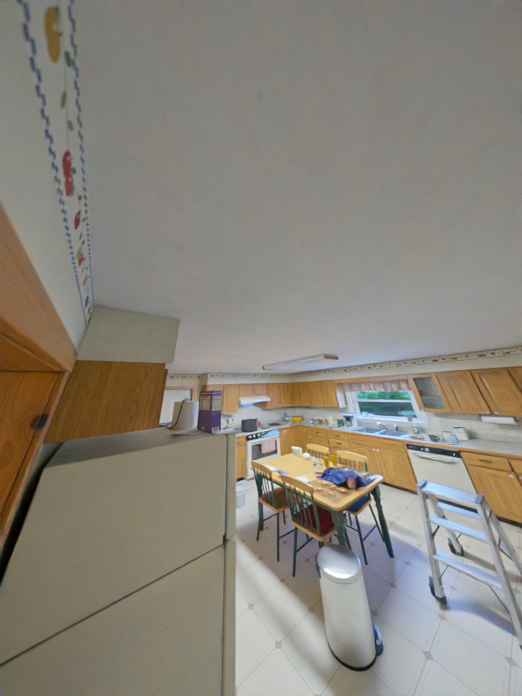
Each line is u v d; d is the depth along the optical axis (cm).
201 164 34.0
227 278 68.9
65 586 55.0
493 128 30.9
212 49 22.6
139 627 59.5
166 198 39.7
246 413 451.7
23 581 51.7
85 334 78.6
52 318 32.5
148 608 62.0
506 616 130.3
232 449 96.0
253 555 187.3
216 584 73.4
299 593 150.8
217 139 30.7
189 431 103.8
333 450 371.8
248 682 106.2
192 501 79.0
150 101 26.4
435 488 177.8
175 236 49.4
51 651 50.2
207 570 73.5
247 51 22.9
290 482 184.8
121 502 67.5
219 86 25.4
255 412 466.3
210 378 400.5
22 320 23.0
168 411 370.3
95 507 63.7
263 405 468.4
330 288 79.4
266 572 169.3
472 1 20.5
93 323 81.7
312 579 161.3
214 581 73.4
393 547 189.1
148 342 91.2
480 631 123.2
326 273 68.7
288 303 91.7
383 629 126.4
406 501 261.1
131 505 68.6
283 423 466.7
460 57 24.0
